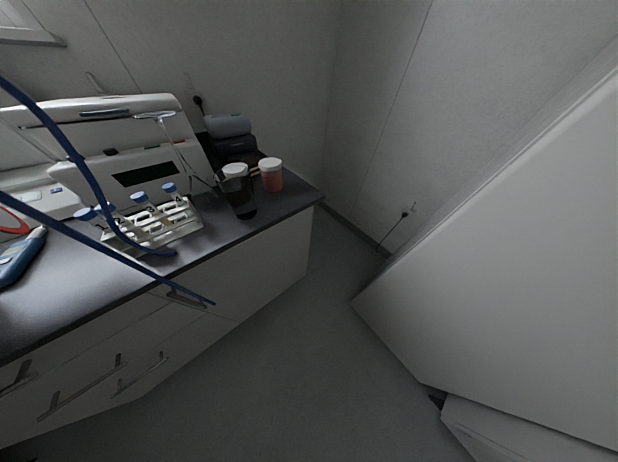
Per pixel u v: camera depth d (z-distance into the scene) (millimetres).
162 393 696
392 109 754
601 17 317
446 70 547
